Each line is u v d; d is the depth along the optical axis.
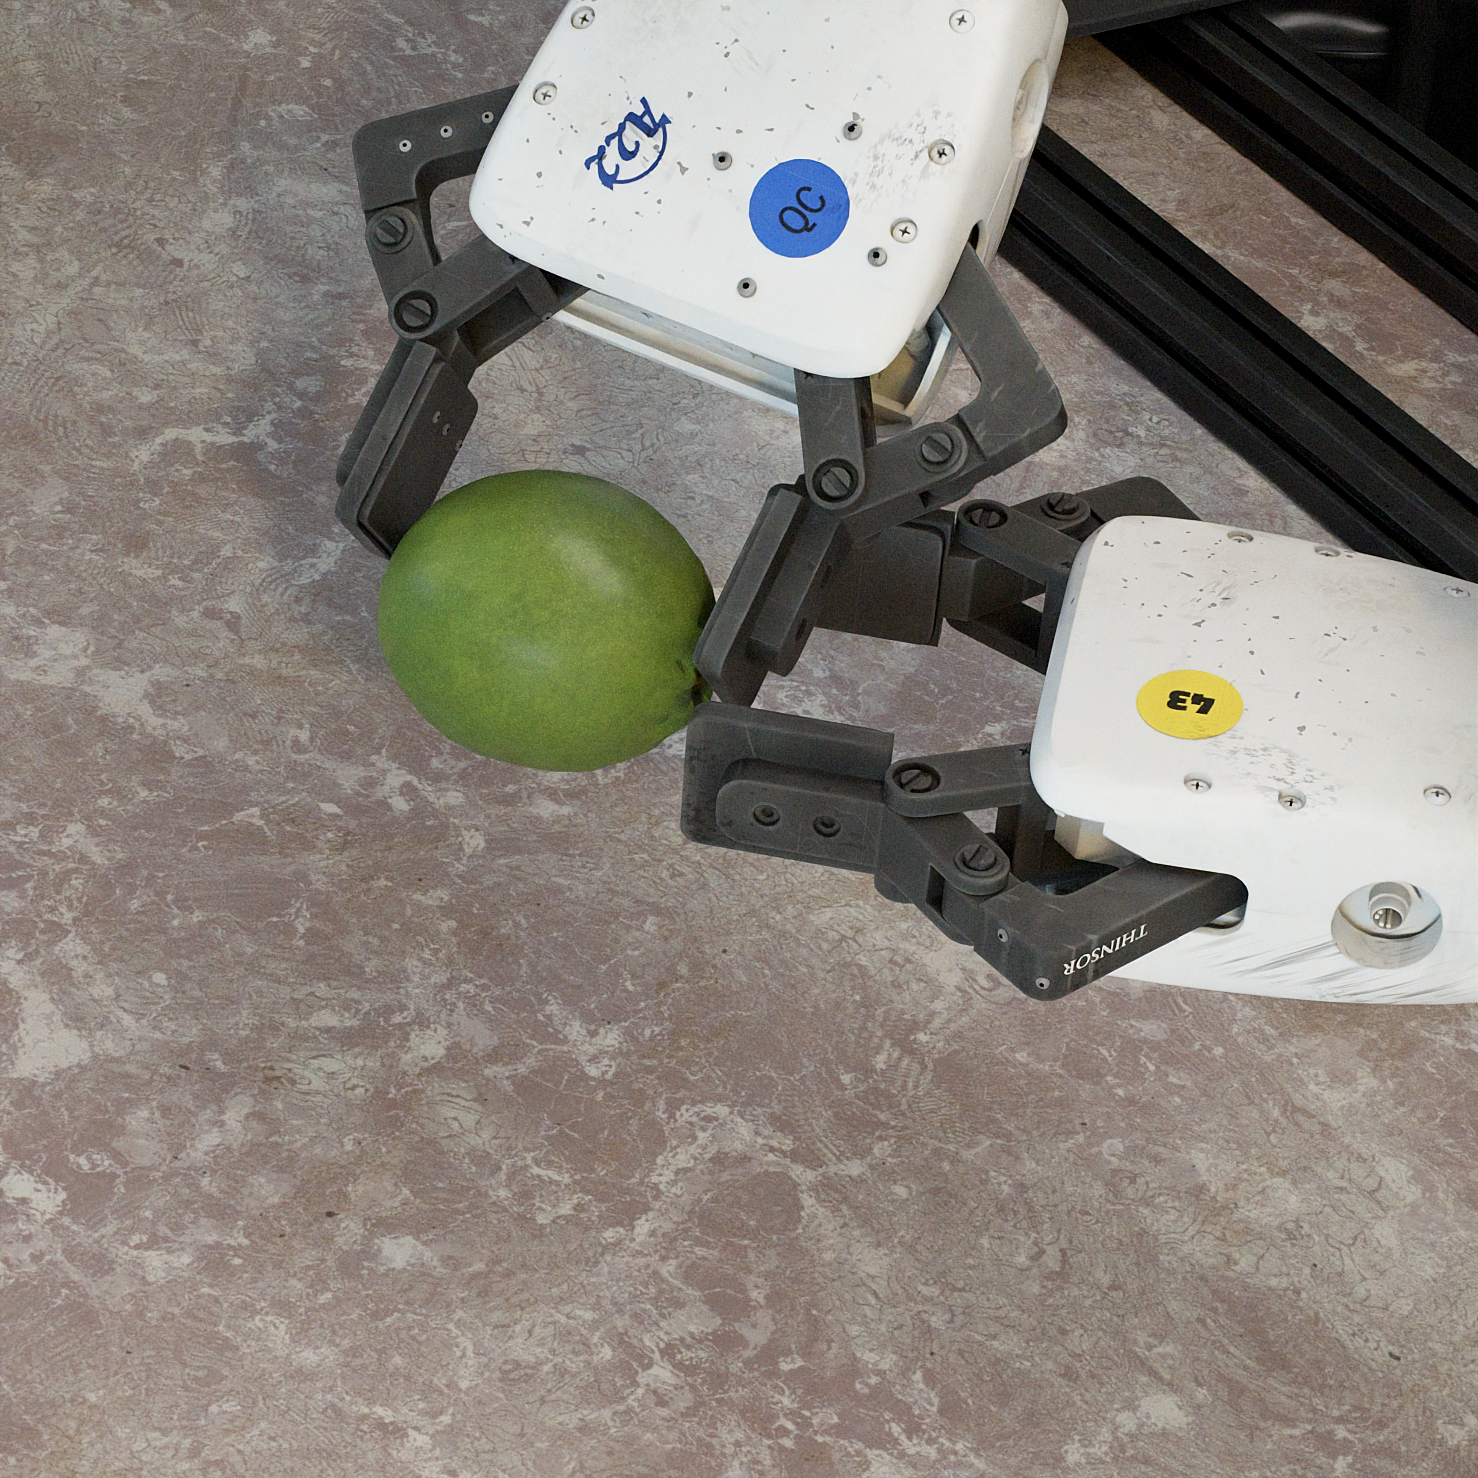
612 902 0.974
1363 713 0.767
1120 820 0.750
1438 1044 0.983
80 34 1.259
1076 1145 0.933
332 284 1.169
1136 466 1.163
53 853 0.955
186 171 1.205
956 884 0.748
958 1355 0.875
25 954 0.926
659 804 1.007
